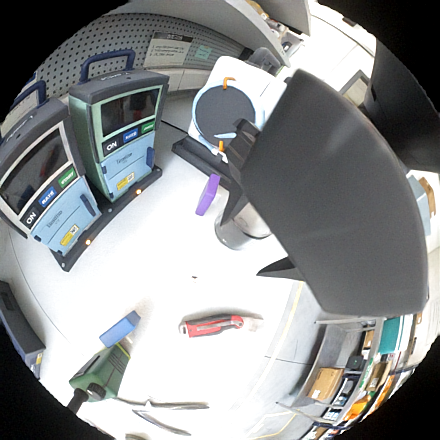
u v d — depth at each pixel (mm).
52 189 83
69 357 75
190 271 247
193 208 302
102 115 92
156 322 188
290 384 866
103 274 183
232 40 343
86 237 175
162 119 392
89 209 151
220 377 173
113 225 221
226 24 142
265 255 324
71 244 158
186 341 191
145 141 194
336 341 1074
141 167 236
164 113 411
